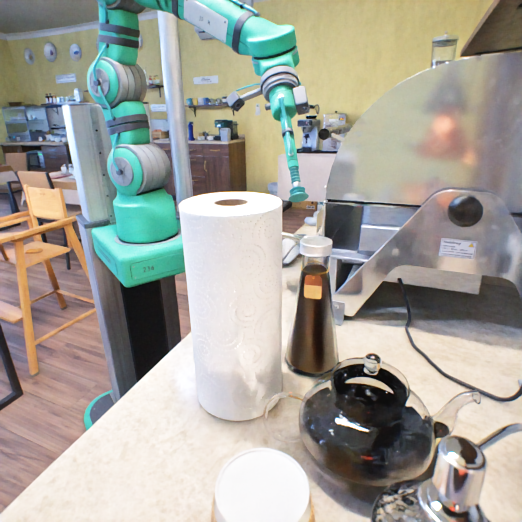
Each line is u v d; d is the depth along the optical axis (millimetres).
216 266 397
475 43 1369
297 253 1019
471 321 683
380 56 4356
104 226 1061
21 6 4977
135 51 812
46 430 1547
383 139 576
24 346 2129
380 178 598
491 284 824
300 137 5072
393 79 4385
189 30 5184
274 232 408
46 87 6613
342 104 4713
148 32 5444
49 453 1439
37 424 1578
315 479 397
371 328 670
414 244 596
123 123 836
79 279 2997
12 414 1634
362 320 696
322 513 361
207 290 414
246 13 655
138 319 1217
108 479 401
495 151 521
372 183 605
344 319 700
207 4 668
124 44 781
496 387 519
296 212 4834
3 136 6727
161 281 1225
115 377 1234
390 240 610
